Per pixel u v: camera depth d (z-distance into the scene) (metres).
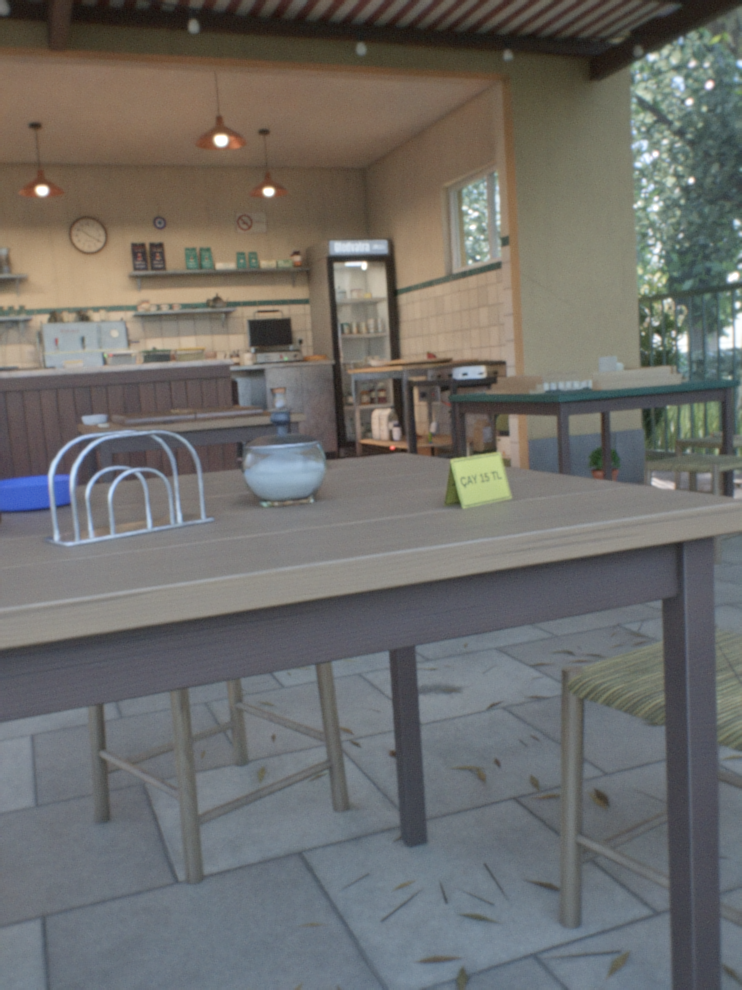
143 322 8.146
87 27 4.334
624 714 2.011
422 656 2.512
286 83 6.129
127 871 1.495
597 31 5.084
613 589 0.799
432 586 0.733
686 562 0.815
